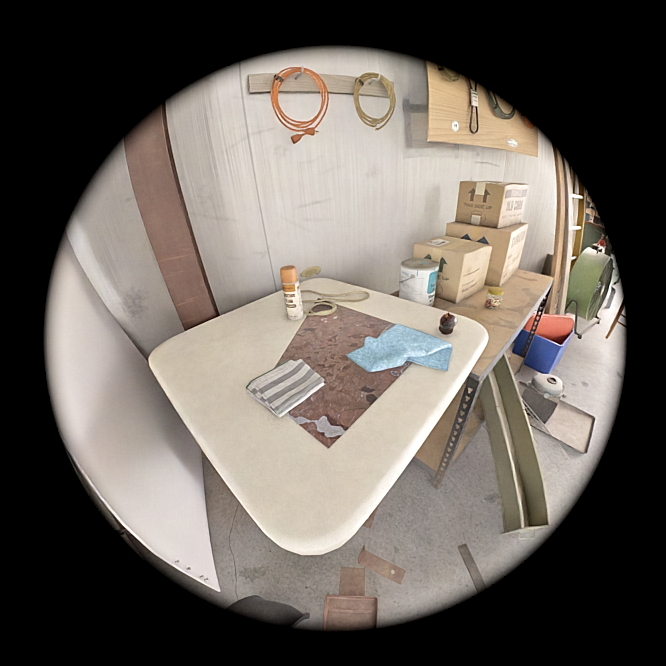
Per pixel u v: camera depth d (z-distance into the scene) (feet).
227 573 2.985
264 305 3.709
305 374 2.269
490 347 2.904
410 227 5.512
